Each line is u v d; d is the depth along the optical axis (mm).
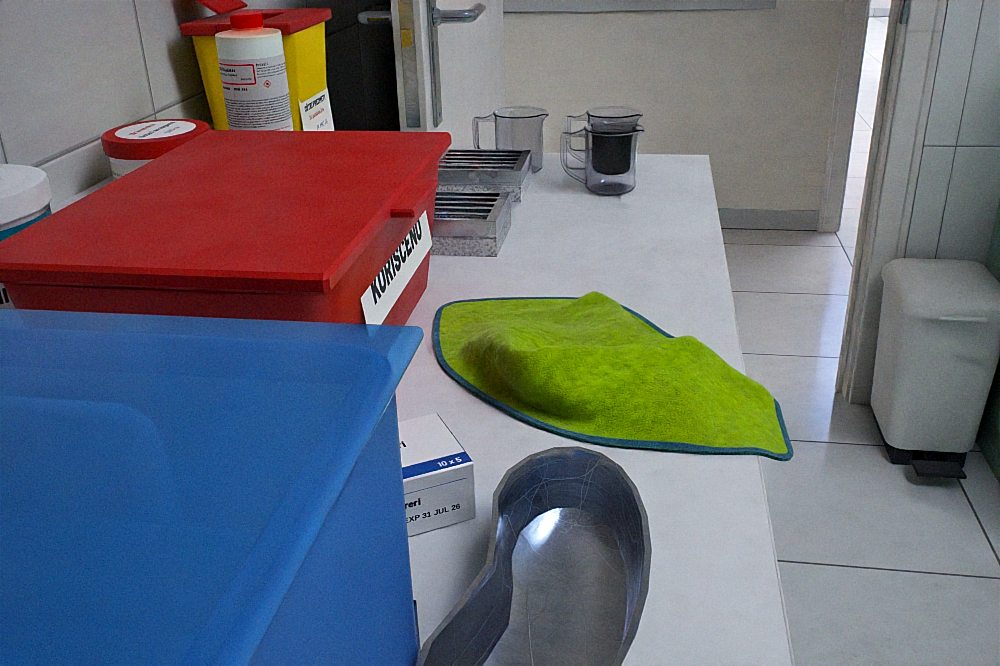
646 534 410
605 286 756
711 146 3431
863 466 2084
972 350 1923
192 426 353
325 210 561
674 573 438
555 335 632
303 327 493
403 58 1255
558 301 726
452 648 366
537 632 404
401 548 330
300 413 343
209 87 1033
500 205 849
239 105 900
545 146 3533
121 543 365
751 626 405
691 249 827
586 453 471
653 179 1029
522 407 578
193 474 363
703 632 403
